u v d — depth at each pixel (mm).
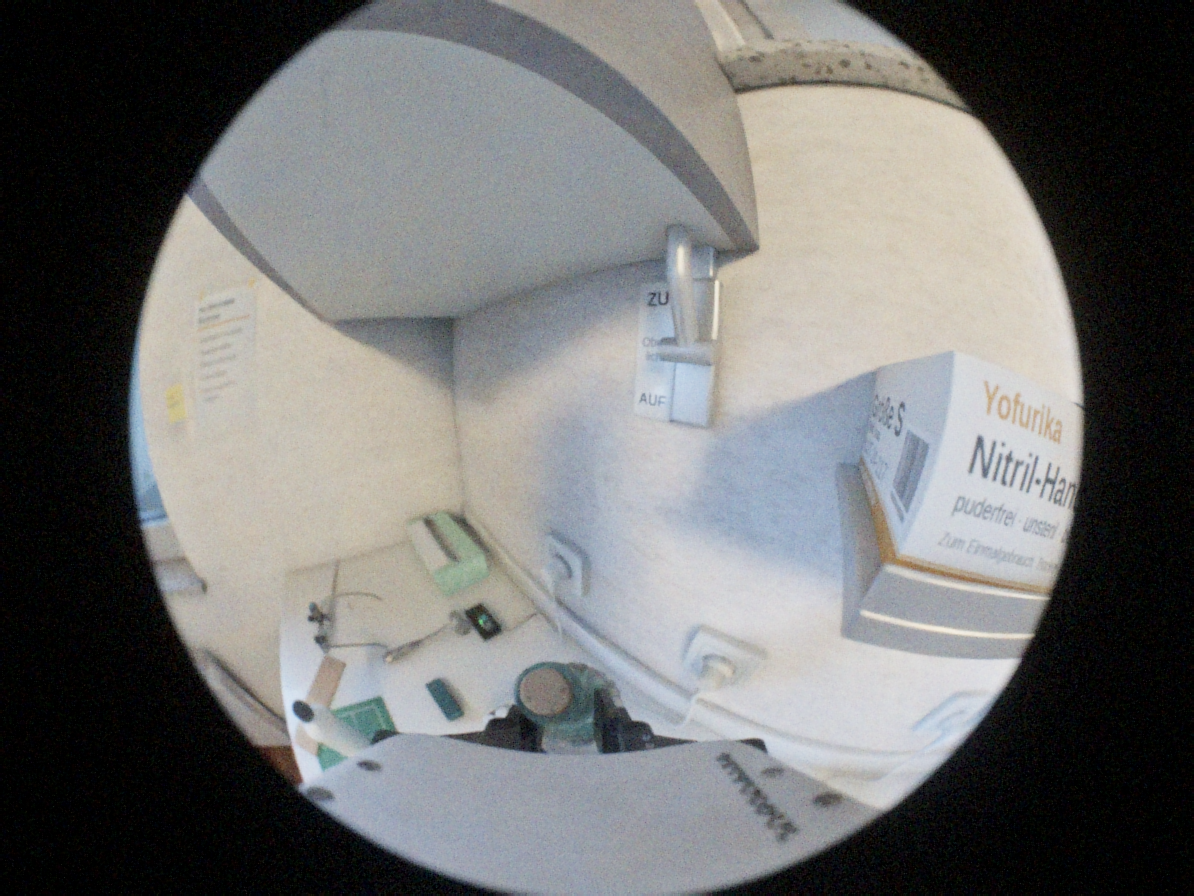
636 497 265
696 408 193
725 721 188
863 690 91
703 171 81
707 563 217
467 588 468
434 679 247
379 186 67
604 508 299
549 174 91
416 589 424
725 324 182
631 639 305
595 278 259
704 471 211
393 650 259
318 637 183
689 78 56
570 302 289
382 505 513
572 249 194
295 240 68
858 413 126
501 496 497
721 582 209
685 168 82
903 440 58
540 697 53
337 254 114
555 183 100
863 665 102
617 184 101
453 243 159
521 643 365
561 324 304
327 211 63
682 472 226
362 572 408
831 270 121
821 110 69
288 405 307
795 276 139
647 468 251
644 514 261
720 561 208
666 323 213
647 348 230
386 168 57
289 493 314
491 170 82
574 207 125
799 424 156
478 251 183
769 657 172
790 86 71
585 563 331
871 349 113
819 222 115
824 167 95
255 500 233
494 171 83
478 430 528
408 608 370
